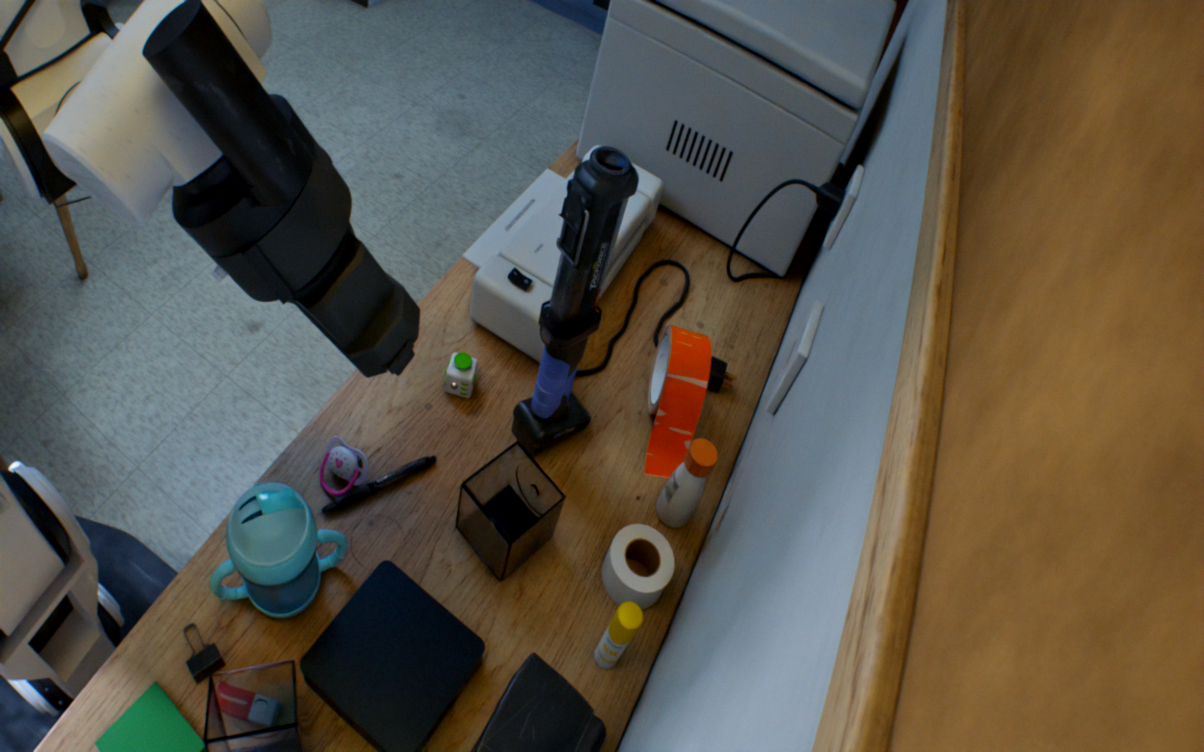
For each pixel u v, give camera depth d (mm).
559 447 840
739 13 915
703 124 1032
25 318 1585
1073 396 119
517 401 865
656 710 550
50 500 719
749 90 969
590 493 813
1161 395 91
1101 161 144
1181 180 105
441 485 773
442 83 2614
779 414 691
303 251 380
